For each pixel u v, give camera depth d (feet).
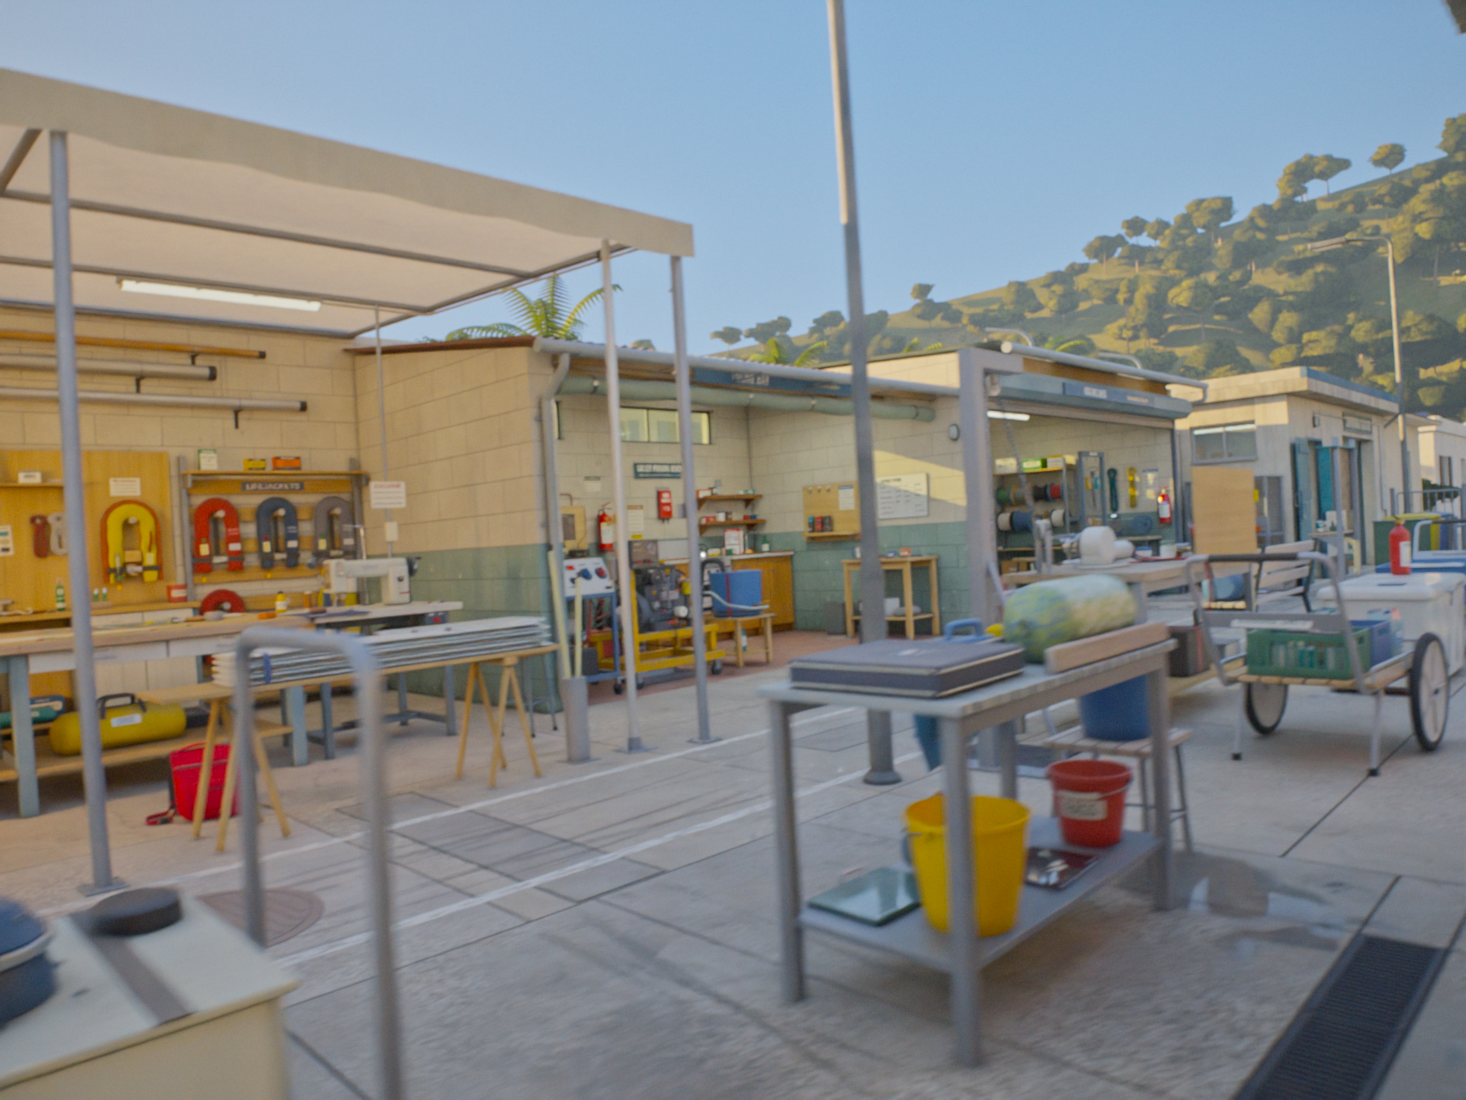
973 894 6.414
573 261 19.505
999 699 6.582
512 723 20.461
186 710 18.205
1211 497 17.063
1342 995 6.915
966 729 6.401
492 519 22.555
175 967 3.788
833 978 7.837
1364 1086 5.767
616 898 9.934
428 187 13.912
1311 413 45.066
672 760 16.153
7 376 21.518
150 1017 3.357
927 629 32.959
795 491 36.794
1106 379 38.467
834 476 35.441
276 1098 3.597
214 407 24.450
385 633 14.502
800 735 17.575
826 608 34.619
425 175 13.891
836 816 12.396
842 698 6.912
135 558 22.910
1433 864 9.262
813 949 8.421
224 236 17.099
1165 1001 7.057
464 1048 7.009
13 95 10.376
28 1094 3.032
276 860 11.747
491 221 16.708
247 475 25.042
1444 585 17.799
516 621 15.403
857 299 13.809
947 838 6.425
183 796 13.595
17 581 21.508
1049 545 16.220
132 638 15.231
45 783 16.682
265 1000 3.566
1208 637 13.295
